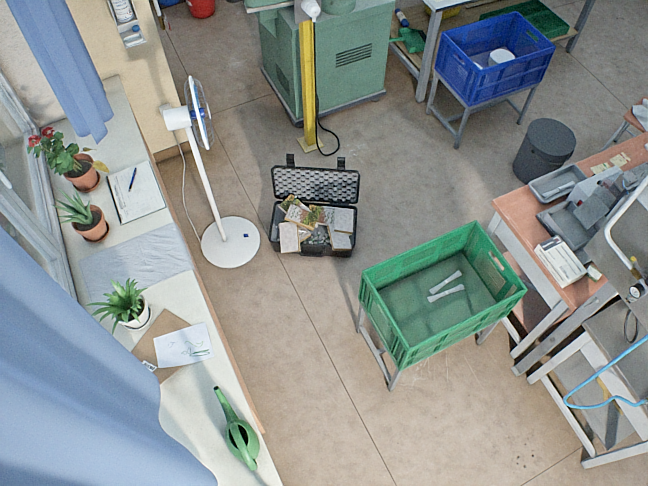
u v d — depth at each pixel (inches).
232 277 115.00
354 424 98.71
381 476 93.74
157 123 121.70
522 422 98.42
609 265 66.57
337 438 97.37
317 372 104.02
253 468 62.36
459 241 93.74
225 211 124.03
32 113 94.32
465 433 97.58
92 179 87.70
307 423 98.84
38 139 75.92
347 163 131.43
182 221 122.63
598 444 95.78
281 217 117.02
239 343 107.16
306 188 114.27
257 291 113.24
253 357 105.63
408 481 93.22
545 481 92.60
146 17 97.85
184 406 70.47
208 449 67.54
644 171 81.92
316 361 105.19
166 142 128.10
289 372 104.03
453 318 92.21
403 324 91.69
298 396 101.54
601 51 156.36
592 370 94.02
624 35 161.39
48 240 76.14
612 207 77.15
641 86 148.26
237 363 104.97
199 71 149.81
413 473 93.95
